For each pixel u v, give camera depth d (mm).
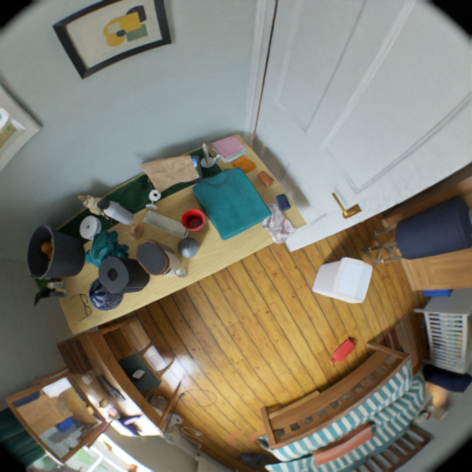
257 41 420
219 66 532
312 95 535
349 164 599
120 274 617
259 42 426
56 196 696
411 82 172
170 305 1518
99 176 805
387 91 262
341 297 1106
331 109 494
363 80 297
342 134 542
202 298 1541
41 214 702
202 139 987
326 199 840
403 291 1548
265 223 871
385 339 1407
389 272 1607
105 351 810
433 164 257
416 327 1415
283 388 1317
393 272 1607
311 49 352
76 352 656
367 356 1371
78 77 280
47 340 742
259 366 1387
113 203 701
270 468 530
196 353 1413
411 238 972
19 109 191
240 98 777
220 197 862
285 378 1348
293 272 1608
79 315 751
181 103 665
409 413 518
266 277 1595
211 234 878
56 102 305
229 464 921
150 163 773
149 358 1376
